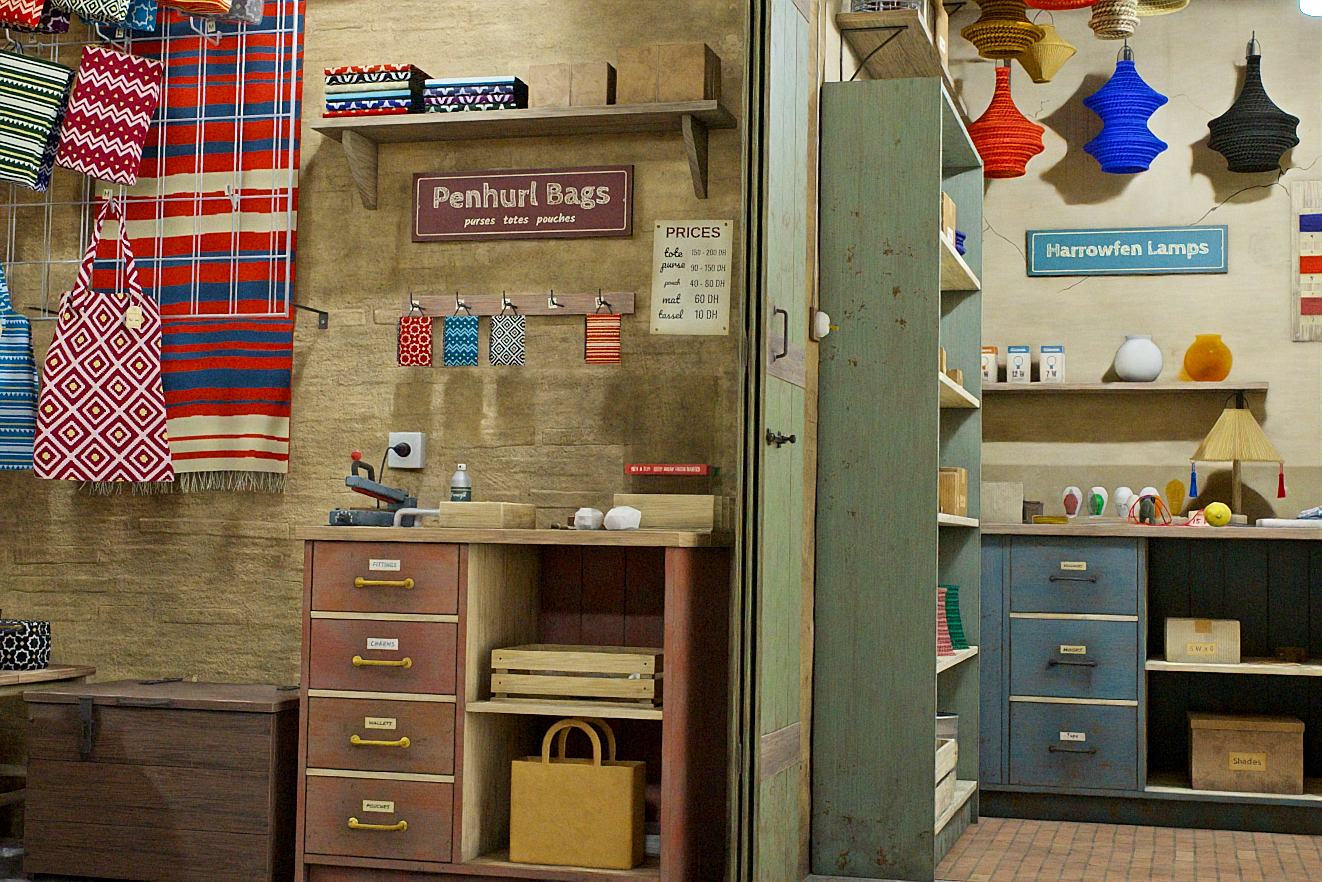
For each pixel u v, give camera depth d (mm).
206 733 4067
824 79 4586
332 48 4670
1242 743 5314
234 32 4728
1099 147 5759
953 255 4755
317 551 4032
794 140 4126
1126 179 5995
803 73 4215
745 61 3916
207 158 4722
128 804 4106
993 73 6130
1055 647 5378
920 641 4388
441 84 4381
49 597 4786
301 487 4625
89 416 4379
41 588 4793
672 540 3807
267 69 4695
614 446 4409
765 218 3882
